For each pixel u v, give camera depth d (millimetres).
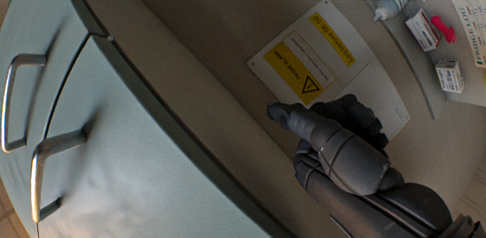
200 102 159
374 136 98
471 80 170
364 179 60
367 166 61
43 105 94
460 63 192
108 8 127
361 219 55
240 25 382
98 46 80
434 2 166
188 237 96
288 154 427
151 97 95
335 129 79
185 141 93
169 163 88
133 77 92
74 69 85
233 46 393
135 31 149
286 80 391
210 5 378
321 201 79
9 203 366
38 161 58
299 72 384
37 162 57
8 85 56
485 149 290
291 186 212
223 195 88
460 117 328
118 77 82
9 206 355
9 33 92
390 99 366
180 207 92
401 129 379
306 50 373
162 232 98
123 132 88
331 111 106
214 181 88
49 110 94
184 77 176
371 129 92
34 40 85
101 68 82
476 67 130
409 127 375
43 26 82
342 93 381
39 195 70
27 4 79
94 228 110
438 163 375
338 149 72
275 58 384
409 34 310
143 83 98
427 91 331
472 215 226
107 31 98
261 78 397
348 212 62
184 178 88
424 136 371
